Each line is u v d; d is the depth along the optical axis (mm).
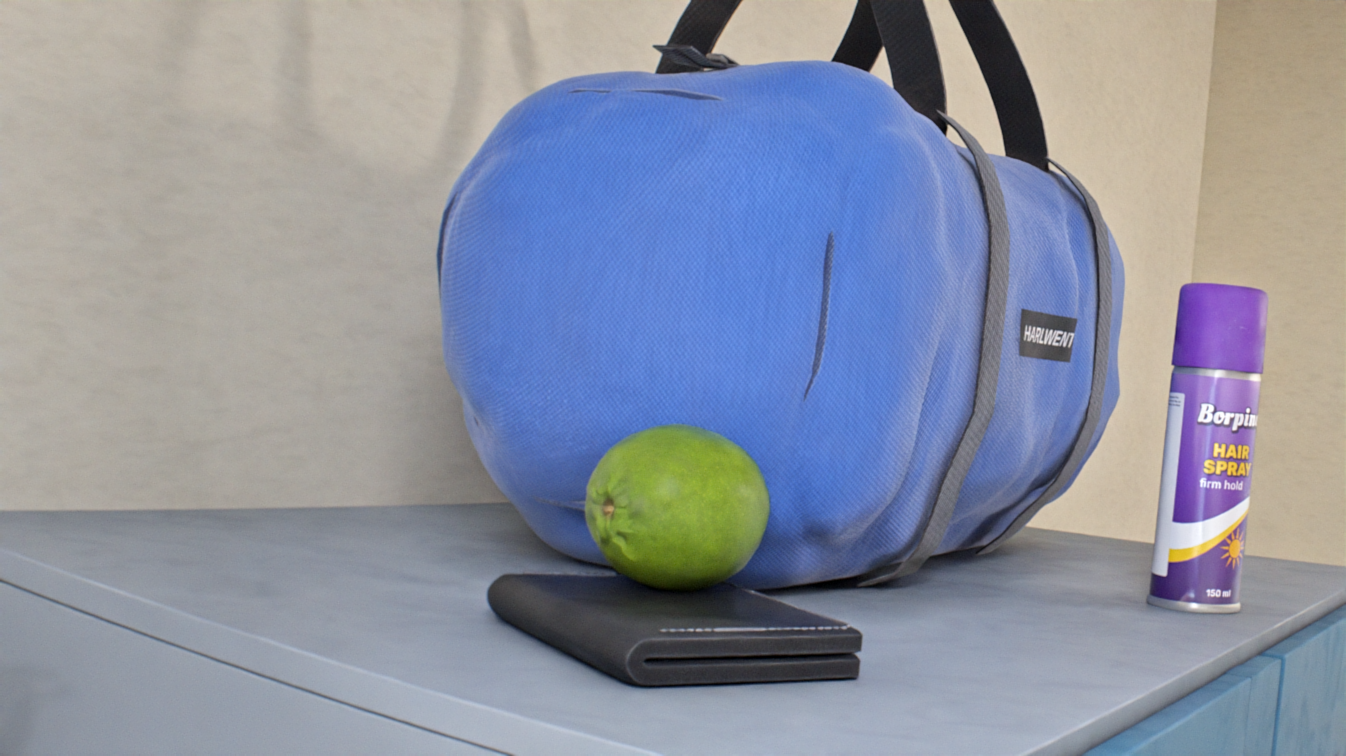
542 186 632
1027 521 966
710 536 527
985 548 886
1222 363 773
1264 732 669
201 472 704
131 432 663
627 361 607
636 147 630
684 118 636
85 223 634
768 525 630
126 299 658
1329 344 2239
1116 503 2056
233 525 639
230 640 442
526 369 623
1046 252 813
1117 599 784
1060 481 887
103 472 647
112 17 641
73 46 622
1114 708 512
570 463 620
